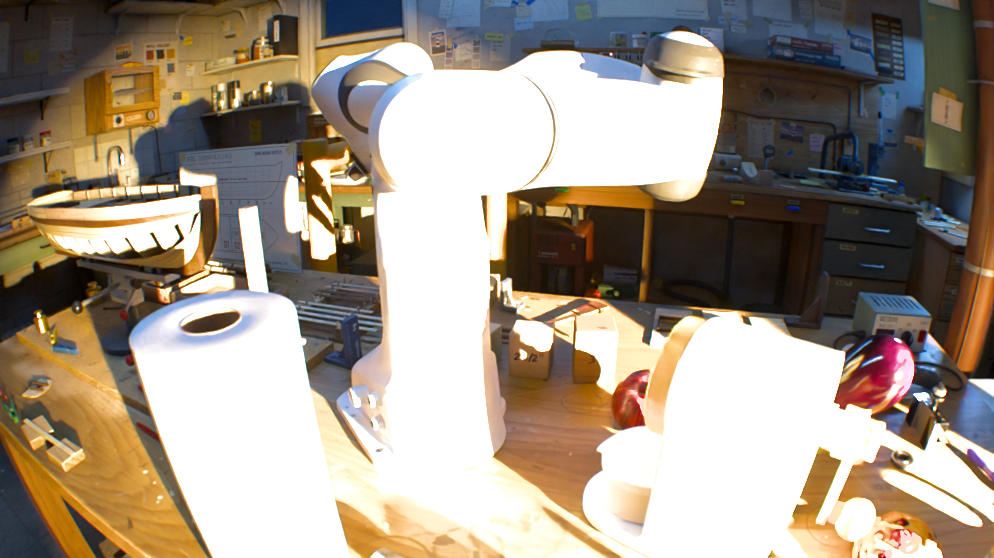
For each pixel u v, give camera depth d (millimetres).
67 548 750
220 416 282
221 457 289
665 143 483
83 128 2250
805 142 2198
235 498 299
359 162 785
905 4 1761
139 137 2667
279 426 312
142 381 283
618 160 483
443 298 484
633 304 952
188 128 3061
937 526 319
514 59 2599
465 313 498
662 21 2295
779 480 290
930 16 583
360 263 2573
